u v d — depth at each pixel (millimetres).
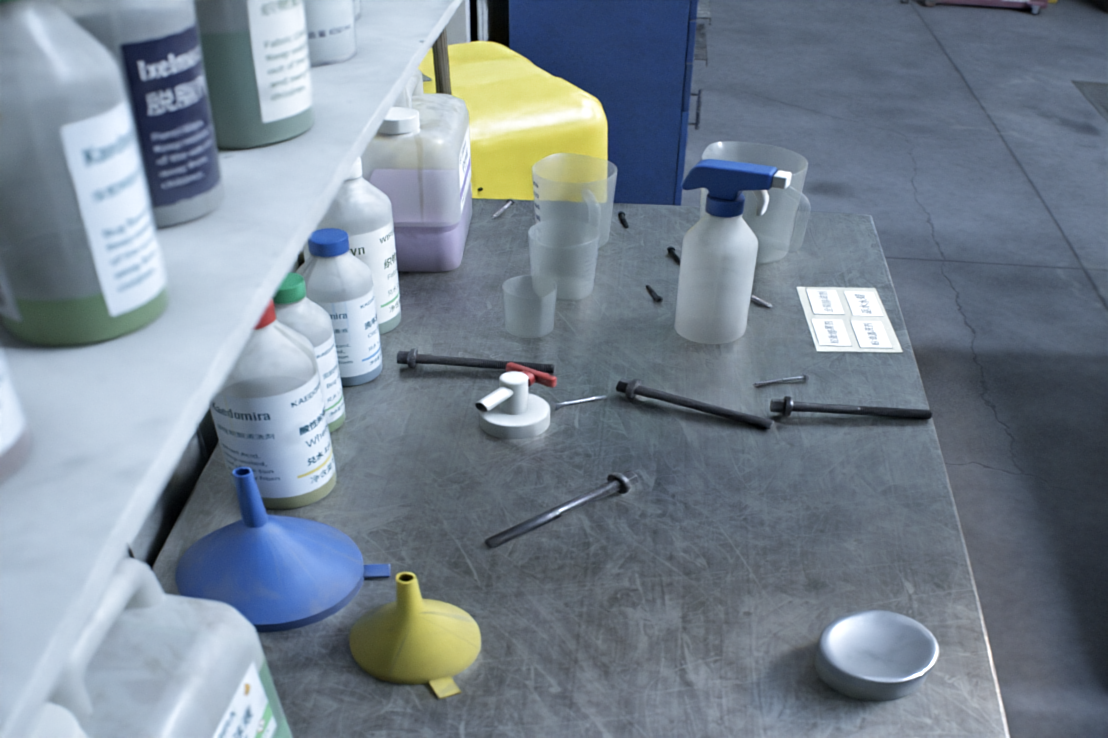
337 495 1048
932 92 4245
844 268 1415
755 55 4559
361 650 869
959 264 3080
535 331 1285
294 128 677
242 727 676
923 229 3253
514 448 1109
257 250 564
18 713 323
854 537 1005
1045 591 2036
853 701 848
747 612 929
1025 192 3491
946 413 2502
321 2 767
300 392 949
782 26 4926
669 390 1192
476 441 1118
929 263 3081
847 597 943
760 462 1094
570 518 1026
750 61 4492
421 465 1086
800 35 4817
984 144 3815
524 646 897
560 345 1262
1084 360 2687
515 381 1098
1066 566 2091
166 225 582
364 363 1178
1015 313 2866
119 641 646
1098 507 2234
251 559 901
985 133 3903
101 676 622
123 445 432
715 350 1256
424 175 1296
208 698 630
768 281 1385
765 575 966
